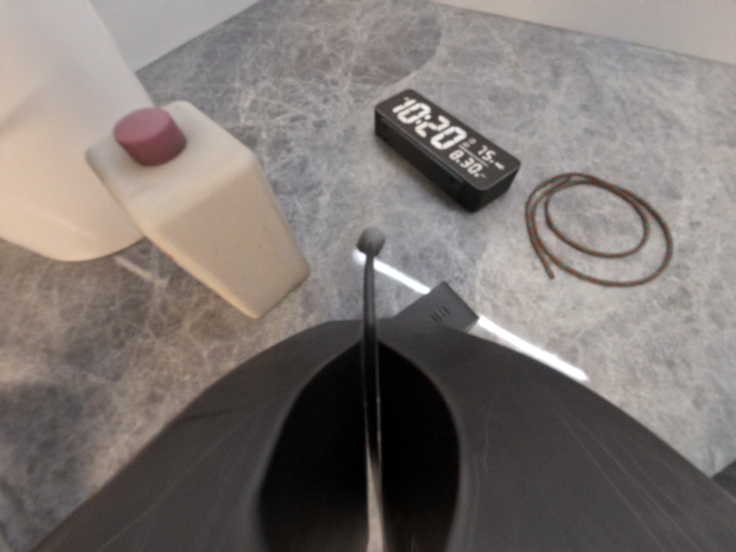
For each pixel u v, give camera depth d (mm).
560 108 411
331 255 313
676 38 452
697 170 343
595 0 469
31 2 191
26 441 241
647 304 269
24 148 217
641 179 341
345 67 493
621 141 373
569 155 366
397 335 70
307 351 60
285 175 375
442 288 206
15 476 229
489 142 331
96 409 250
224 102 462
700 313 262
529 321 267
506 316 271
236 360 264
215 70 511
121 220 304
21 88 199
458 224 324
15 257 335
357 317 278
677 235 302
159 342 276
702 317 260
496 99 429
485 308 275
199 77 503
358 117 425
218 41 563
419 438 54
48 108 215
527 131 391
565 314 269
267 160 391
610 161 357
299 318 280
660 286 277
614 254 290
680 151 360
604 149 368
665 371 241
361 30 553
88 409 250
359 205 344
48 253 308
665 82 428
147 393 254
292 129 420
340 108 438
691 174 341
